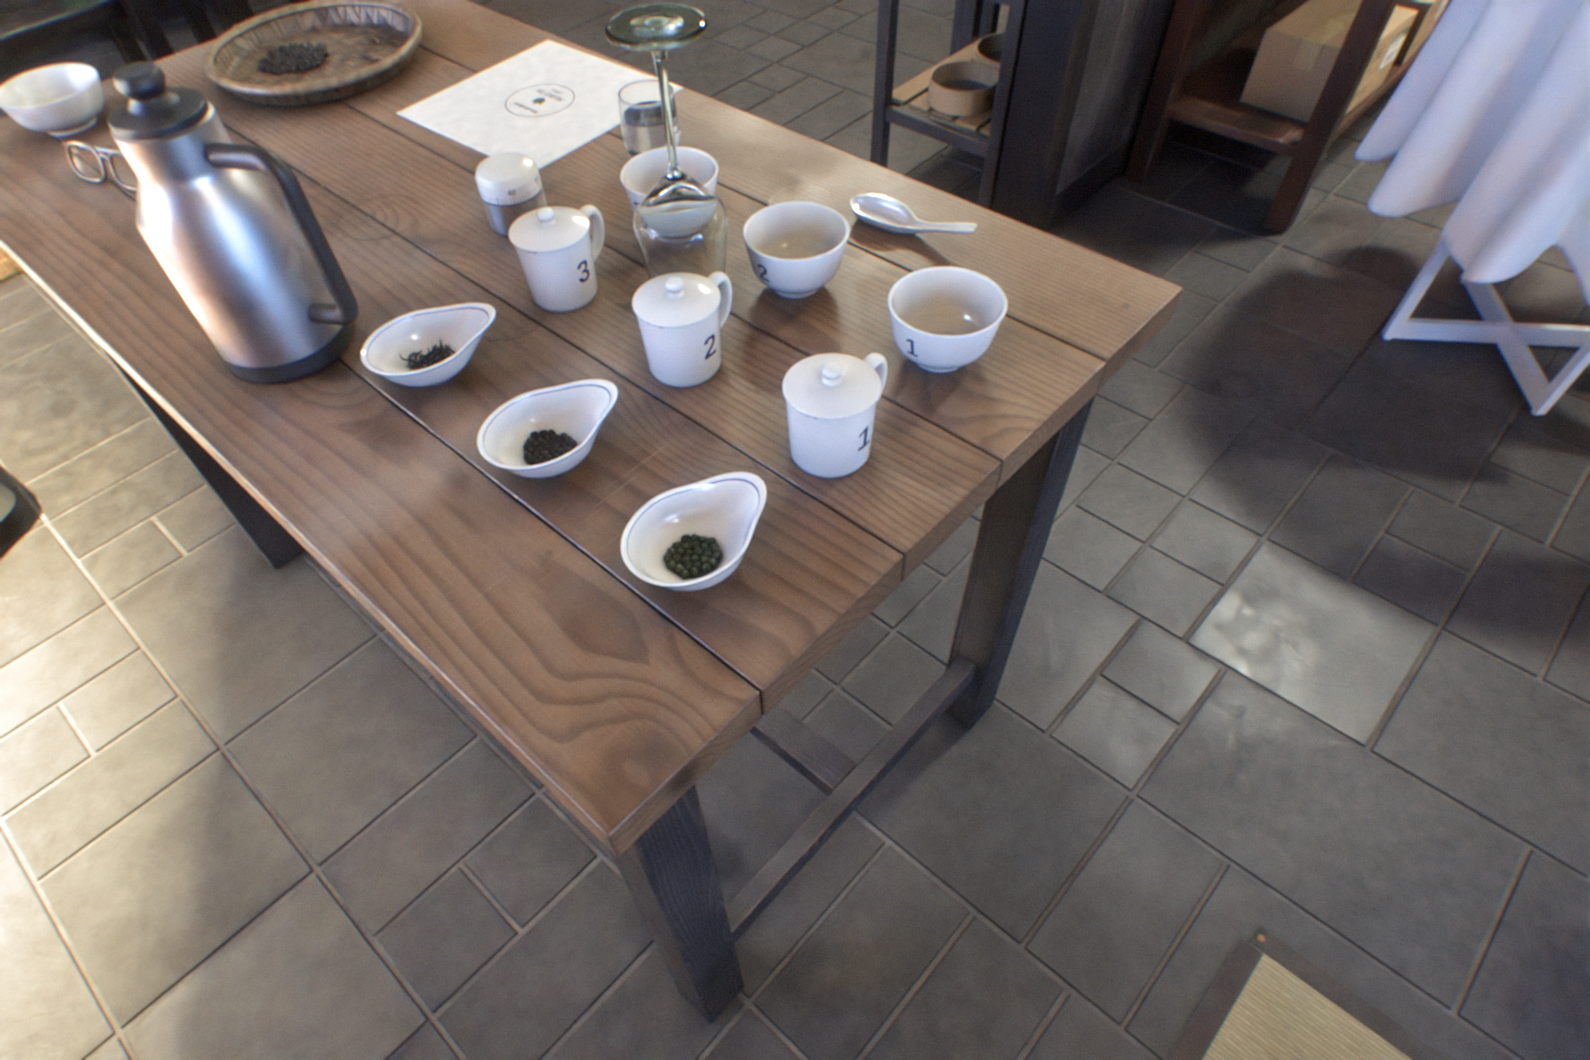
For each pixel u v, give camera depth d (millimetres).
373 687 1489
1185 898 1223
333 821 1348
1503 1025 1113
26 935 1266
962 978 1174
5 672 1542
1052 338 766
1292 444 1728
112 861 1326
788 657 583
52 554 1703
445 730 1434
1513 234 1409
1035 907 1225
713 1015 1132
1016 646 1480
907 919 1223
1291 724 1372
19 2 2207
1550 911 1191
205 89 1139
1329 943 1180
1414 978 1150
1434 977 1149
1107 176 2280
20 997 1215
